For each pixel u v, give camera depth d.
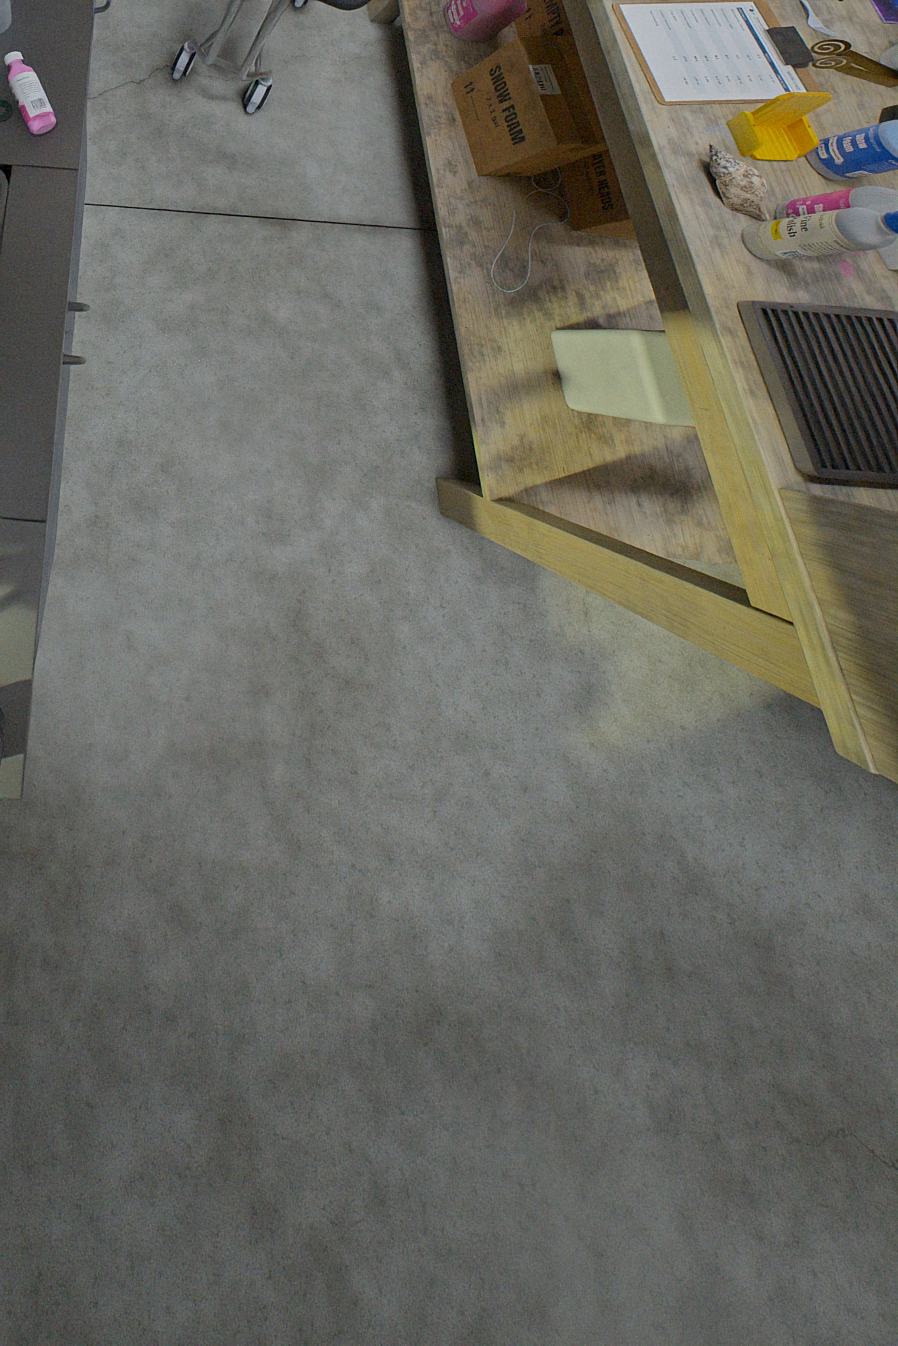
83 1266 1.025
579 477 1.334
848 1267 1.028
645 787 1.281
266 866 1.228
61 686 1.346
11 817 1.256
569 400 1.377
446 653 1.374
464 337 1.458
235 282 1.724
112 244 1.769
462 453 1.544
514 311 1.484
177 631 1.388
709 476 1.336
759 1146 1.082
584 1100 1.103
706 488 1.327
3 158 0.937
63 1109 1.095
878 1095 1.107
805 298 0.853
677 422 1.159
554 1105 1.100
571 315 1.481
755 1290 1.018
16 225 0.892
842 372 0.792
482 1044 1.130
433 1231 1.042
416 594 1.420
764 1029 1.140
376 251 1.764
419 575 1.435
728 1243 1.038
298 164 1.878
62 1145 1.078
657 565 0.947
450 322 1.680
